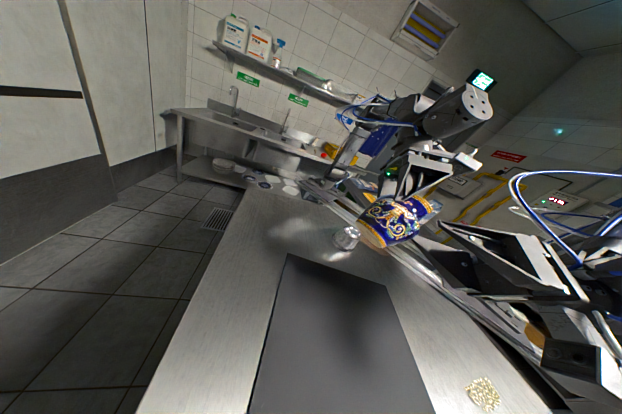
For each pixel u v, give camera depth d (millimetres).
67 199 873
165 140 1616
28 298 670
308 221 539
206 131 1407
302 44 1486
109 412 524
